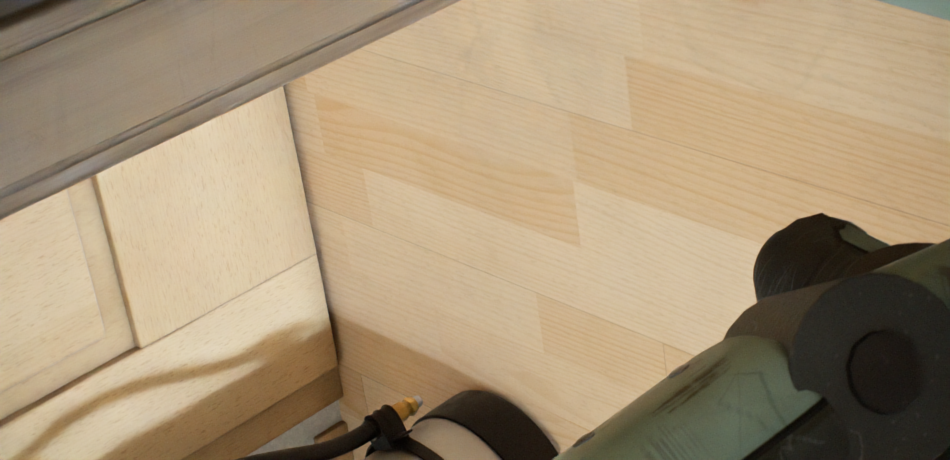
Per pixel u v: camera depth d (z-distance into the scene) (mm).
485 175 1632
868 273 156
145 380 1767
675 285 1508
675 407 152
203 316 1797
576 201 1555
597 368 1632
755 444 151
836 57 1281
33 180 746
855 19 1254
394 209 1759
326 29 829
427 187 1704
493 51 1550
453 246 1714
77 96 747
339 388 1972
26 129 735
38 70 730
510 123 1575
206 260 1781
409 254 1773
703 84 1386
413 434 1724
